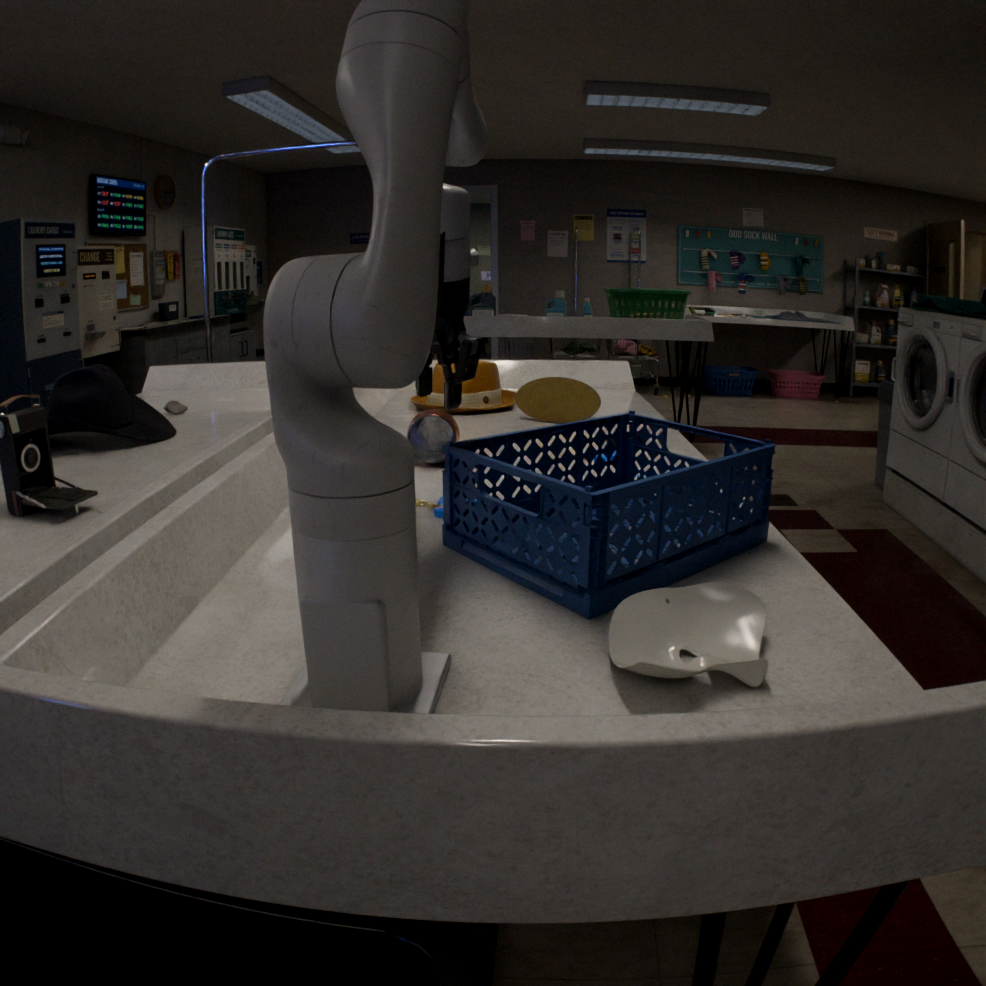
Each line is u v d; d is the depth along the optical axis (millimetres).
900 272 6682
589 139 5936
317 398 488
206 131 4994
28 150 3501
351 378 455
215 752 382
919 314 3114
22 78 2860
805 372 7214
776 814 369
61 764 392
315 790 381
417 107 441
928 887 1106
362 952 410
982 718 355
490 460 770
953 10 2119
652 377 7078
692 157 6142
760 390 7424
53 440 1493
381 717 395
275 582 767
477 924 1182
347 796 380
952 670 1909
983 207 6605
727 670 543
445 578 781
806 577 753
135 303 5026
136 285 5019
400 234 435
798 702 518
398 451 483
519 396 1619
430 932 401
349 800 381
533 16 2906
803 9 2431
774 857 373
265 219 7562
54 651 480
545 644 635
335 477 462
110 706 386
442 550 861
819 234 7002
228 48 3097
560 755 370
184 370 2161
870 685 528
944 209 6697
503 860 381
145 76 3322
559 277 7461
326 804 382
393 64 435
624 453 1033
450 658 601
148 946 438
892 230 6862
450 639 647
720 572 779
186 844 393
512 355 7265
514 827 377
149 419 1567
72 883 430
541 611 700
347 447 468
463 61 653
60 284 3487
